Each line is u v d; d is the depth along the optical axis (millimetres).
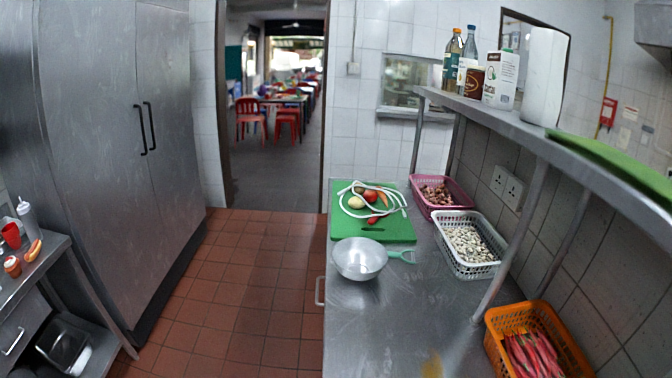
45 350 655
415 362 487
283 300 1650
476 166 1024
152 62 1173
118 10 797
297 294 1708
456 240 836
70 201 710
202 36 1921
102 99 850
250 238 2220
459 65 860
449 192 1171
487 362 464
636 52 1345
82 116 745
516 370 388
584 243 449
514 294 648
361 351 518
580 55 1892
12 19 364
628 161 265
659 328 192
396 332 564
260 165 3684
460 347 512
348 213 999
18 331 377
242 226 2369
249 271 1863
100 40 749
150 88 1204
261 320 1484
